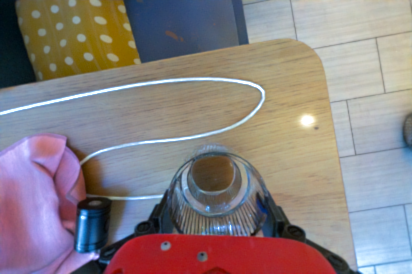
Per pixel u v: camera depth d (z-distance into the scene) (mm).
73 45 439
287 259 80
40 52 453
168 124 235
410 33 951
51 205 214
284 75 231
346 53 961
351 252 230
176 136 235
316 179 231
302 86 230
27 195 231
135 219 238
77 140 239
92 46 448
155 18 535
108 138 238
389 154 959
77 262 216
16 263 202
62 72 457
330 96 965
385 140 959
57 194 221
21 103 240
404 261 961
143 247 89
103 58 461
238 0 573
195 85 234
